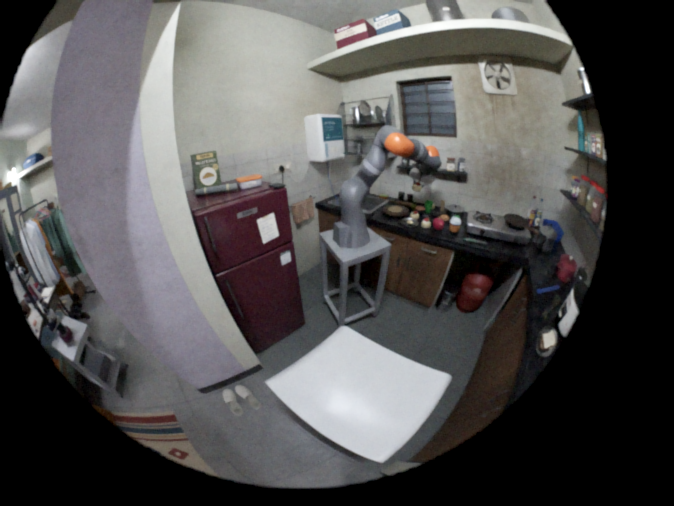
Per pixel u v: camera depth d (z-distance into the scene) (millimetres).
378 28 1135
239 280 934
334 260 2082
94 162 368
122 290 438
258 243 988
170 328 567
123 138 434
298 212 1838
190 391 608
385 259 1179
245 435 334
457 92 1153
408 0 1007
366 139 2072
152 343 490
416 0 967
